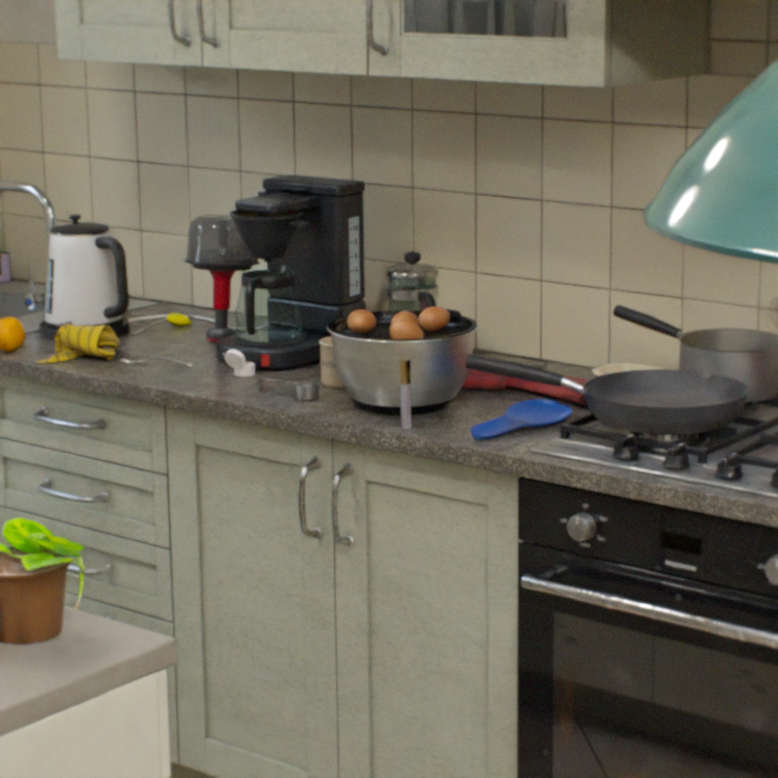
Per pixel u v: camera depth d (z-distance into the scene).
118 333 4.044
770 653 2.932
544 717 3.221
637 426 3.097
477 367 3.243
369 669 3.480
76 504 3.889
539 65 3.288
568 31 3.240
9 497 4.001
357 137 3.978
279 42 3.630
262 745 3.691
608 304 3.681
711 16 3.444
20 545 2.373
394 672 3.449
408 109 3.886
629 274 3.640
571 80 3.254
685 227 0.820
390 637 3.439
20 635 2.354
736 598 2.950
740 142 0.818
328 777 3.587
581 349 3.738
